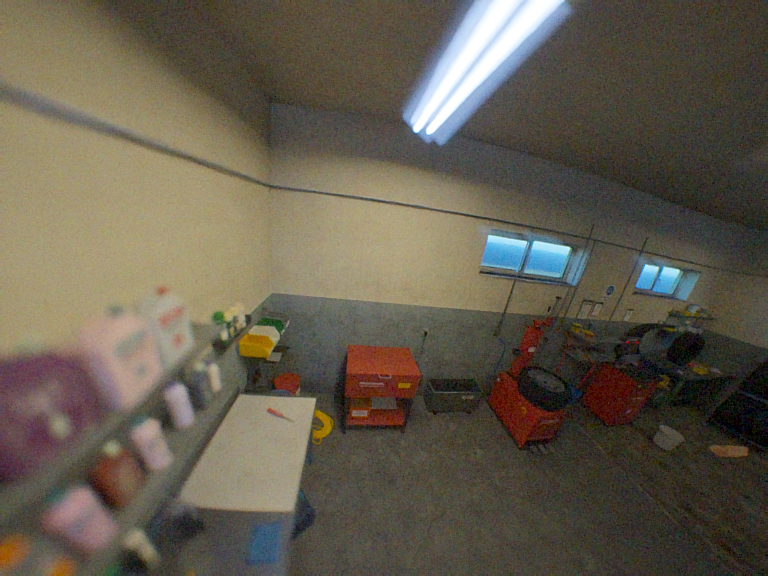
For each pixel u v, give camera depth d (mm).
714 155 1334
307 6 854
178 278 1025
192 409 1032
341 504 1770
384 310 2637
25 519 479
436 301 2663
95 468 561
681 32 680
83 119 515
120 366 563
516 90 1228
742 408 2643
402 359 2457
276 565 838
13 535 465
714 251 2877
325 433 2388
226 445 1319
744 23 642
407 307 2653
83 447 463
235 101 1296
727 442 2656
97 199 616
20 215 444
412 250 2412
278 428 1501
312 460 2104
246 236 1698
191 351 893
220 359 1462
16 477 372
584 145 1701
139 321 652
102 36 549
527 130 1683
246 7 869
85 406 488
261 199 1896
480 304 2741
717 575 1435
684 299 3190
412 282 2545
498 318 2846
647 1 615
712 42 696
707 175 1622
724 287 3184
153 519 858
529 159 2181
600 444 2563
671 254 2800
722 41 690
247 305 1829
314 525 1597
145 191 789
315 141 1957
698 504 1872
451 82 835
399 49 1066
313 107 1849
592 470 2216
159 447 734
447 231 2375
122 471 612
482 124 1738
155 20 689
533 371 2640
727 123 1038
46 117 466
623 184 2355
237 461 1239
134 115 689
